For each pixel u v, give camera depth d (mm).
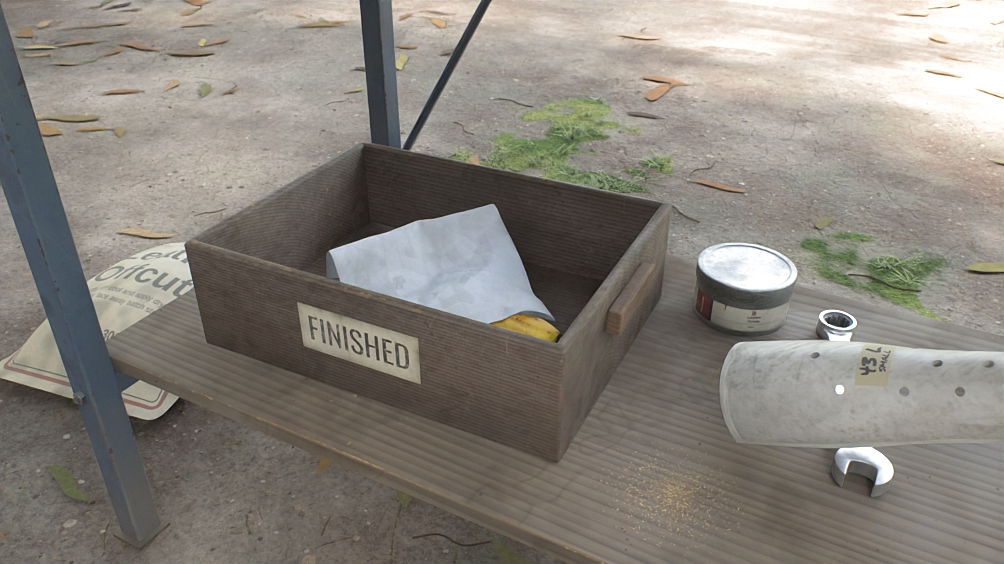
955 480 682
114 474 866
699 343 849
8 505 972
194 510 967
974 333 867
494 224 917
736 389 700
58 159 1876
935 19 3072
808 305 913
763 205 1686
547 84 2371
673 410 757
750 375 695
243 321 799
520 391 675
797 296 929
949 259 1495
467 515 662
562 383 651
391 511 967
